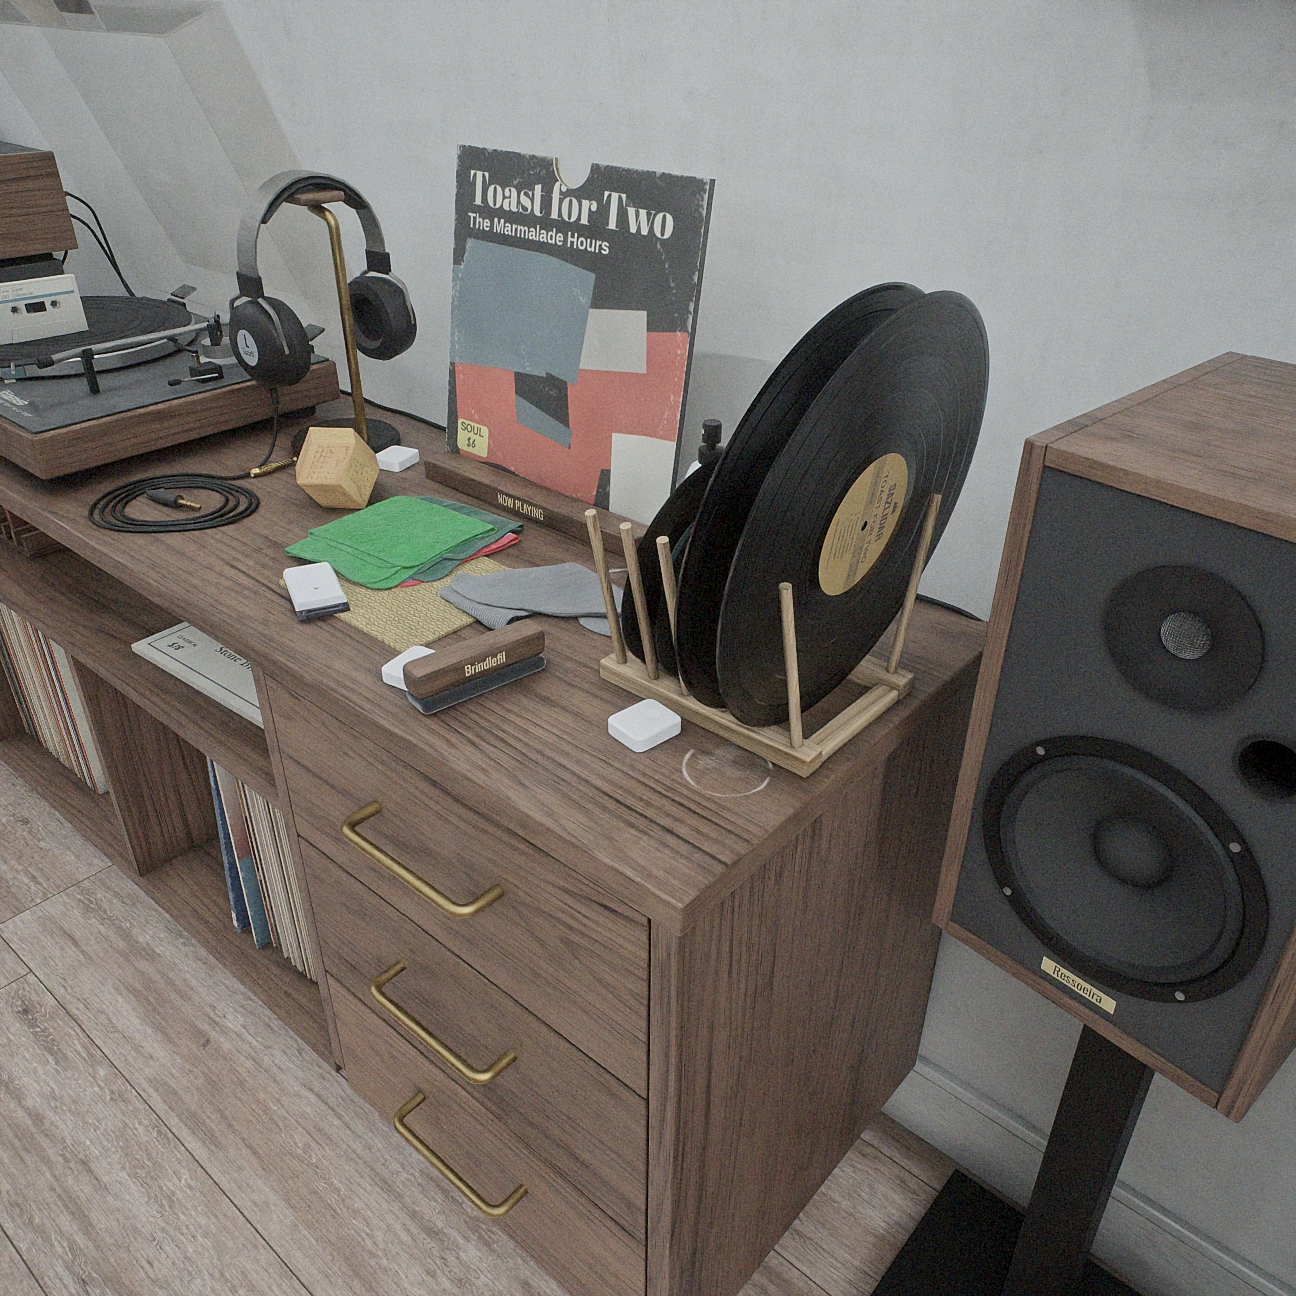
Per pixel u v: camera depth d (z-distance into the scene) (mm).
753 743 752
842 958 891
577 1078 809
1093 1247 1187
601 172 964
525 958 790
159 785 1383
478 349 1120
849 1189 1251
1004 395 891
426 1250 1189
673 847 674
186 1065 1388
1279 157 709
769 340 1021
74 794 1551
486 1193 1023
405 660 835
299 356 1115
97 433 1131
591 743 766
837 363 646
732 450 601
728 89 948
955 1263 1159
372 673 841
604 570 767
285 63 1329
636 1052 737
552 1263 982
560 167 1107
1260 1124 1003
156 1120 1322
